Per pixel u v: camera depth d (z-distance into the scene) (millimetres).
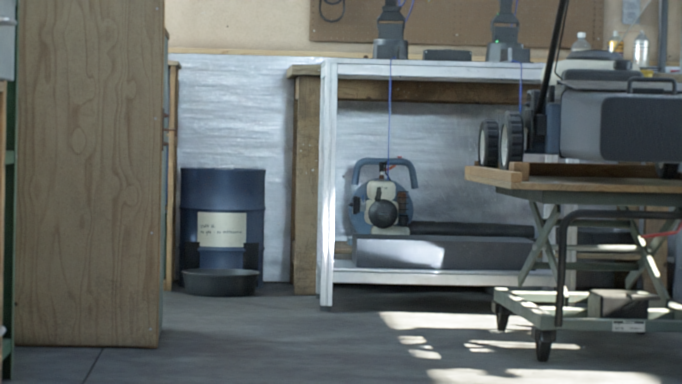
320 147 6443
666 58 7220
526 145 5024
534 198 4857
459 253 6124
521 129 4953
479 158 5559
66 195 4846
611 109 4460
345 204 7124
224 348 4933
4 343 4132
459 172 7149
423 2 7120
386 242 6111
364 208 6723
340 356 4818
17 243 4842
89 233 4854
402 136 7129
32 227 4843
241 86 7079
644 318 4816
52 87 4833
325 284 6027
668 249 7217
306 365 4615
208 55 7066
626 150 4470
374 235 6340
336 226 7125
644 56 6976
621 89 4638
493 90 6612
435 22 7150
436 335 5382
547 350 4776
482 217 7162
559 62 5191
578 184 4700
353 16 7104
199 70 7066
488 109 7147
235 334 5279
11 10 3077
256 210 6794
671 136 4475
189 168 6771
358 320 5760
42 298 4852
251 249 6760
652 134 4471
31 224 4843
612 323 4760
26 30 4822
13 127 4215
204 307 6060
